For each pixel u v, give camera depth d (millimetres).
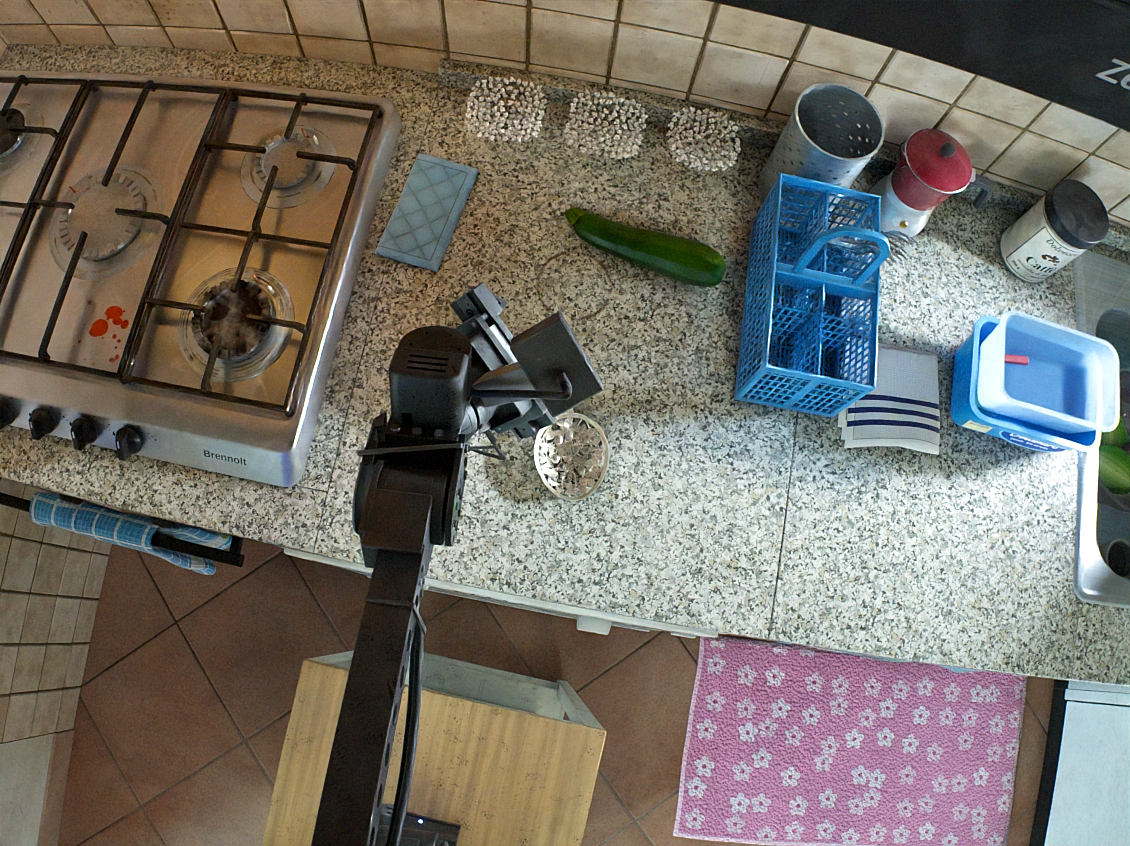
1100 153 832
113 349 861
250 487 859
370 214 927
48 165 897
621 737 1636
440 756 887
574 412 892
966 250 963
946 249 962
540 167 962
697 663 1677
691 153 904
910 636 848
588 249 939
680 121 911
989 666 842
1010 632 852
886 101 869
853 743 1641
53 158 895
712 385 906
